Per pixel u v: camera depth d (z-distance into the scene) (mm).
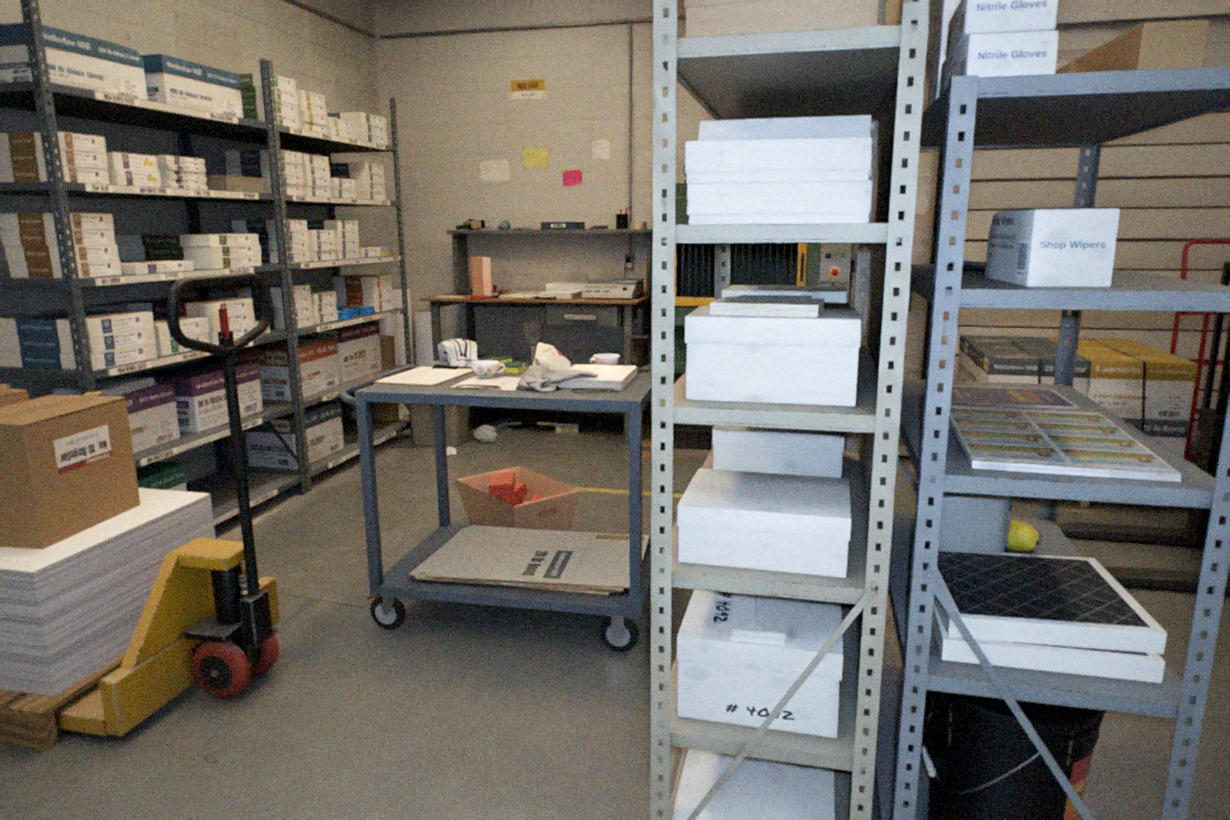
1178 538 3497
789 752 1491
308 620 2897
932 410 1325
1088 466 1348
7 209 3181
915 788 1472
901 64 1203
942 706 1589
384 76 5766
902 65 1203
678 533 1651
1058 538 2044
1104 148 4809
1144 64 1257
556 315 5143
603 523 3825
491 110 5644
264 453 4387
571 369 2786
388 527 3792
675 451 5040
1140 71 1165
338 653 2671
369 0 5624
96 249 3038
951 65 1371
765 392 1425
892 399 1309
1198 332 4874
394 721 2301
